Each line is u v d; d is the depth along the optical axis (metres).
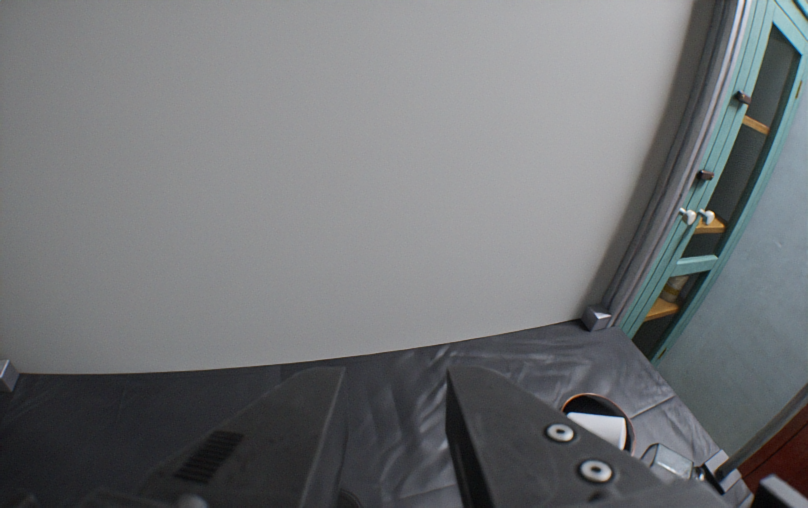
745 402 0.815
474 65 0.342
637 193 0.521
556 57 0.358
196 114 0.291
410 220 0.428
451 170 0.405
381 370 0.521
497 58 0.344
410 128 0.363
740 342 0.854
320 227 0.398
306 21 0.277
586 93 0.395
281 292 0.431
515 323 0.609
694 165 0.472
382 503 0.360
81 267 0.326
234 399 0.439
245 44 0.272
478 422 0.082
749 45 0.466
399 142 0.369
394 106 0.345
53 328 0.351
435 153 0.388
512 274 0.535
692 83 0.429
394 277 0.470
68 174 0.271
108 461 0.321
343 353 0.525
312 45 0.290
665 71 0.405
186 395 0.427
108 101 0.254
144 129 0.280
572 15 0.333
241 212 0.359
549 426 0.078
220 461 0.063
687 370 1.042
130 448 0.344
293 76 0.301
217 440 0.070
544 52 0.352
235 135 0.314
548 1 0.319
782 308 0.723
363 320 0.498
